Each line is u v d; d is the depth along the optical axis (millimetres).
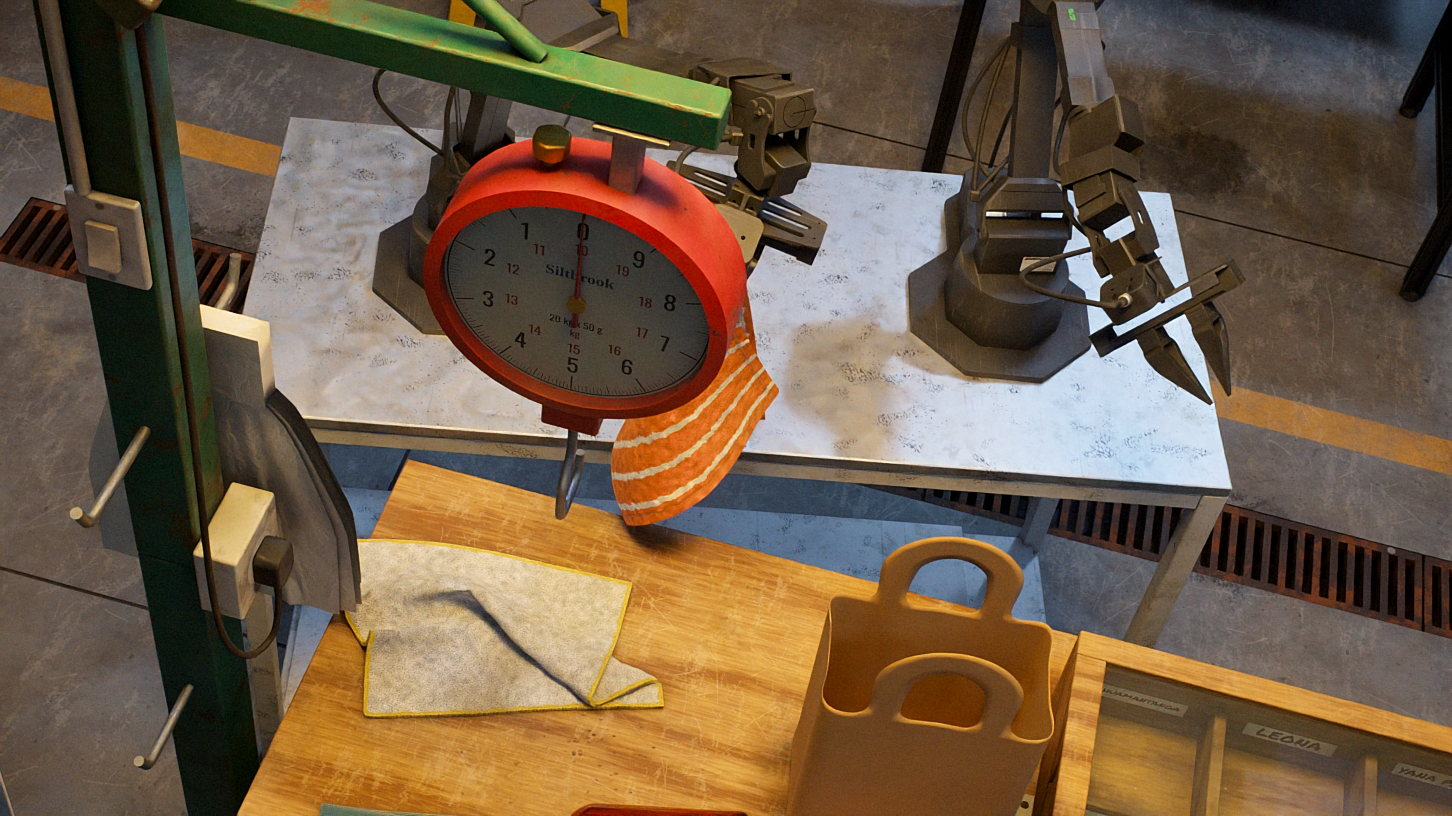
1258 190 3718
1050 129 2093
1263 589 3075
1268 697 1795
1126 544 3107
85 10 1243
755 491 3099
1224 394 3349
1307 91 3939
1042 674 1669
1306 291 3543
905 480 2084
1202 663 1813
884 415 2102
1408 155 3836
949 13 3987
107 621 2813
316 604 1859
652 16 3879
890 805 1699
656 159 2338
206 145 3497
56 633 2791
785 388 2114
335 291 2140
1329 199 3722
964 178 2298
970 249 2171
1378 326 3502
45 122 3493
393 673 1845
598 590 1934
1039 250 2126
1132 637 2309
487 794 1776
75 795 2626
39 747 2668
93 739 2685
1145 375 2183
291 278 2146
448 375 2075
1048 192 2104
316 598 1851
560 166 1277
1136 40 3992
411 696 1831
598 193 1260
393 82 3664
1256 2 4125
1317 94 3936
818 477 2082
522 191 1266
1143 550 3102
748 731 1849
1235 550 3122
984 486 2090
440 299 1359
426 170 2283
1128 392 2163
